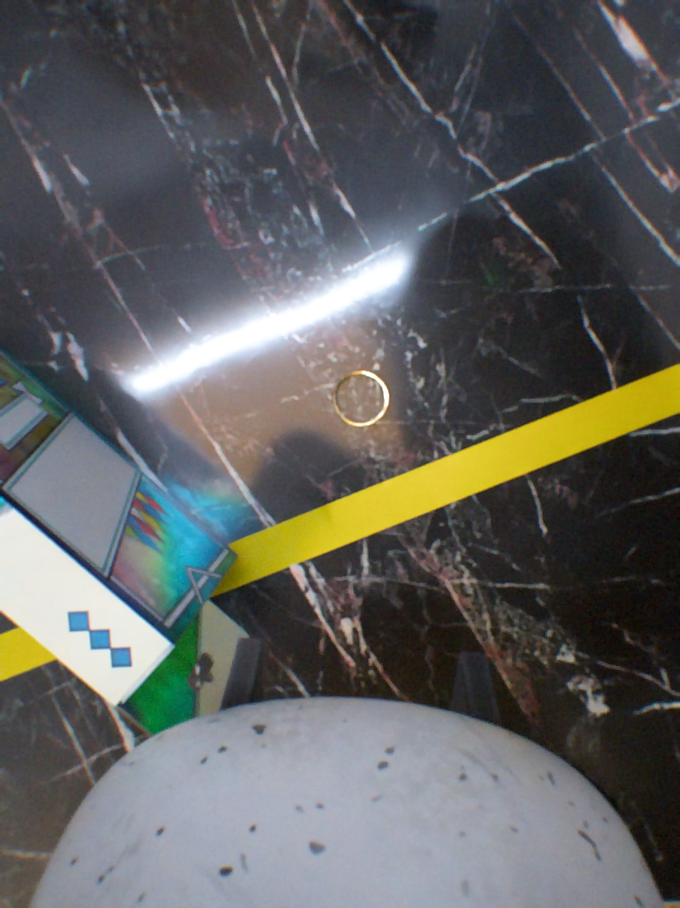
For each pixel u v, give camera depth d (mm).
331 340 254
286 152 247
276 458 259
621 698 268
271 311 253
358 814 69
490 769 77
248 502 260
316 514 261
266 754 76
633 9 242
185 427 258
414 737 79
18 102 246
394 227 250
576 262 251
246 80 245
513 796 75
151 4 242
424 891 62
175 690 194
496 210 249
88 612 167
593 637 265
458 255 251
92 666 168
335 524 261
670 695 268
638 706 268
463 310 253
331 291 252
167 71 244
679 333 253
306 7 242
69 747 271
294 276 252
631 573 263
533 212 249
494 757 80
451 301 252
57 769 272
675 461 258
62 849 78
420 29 243
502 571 263
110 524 198
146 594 179
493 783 75
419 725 81
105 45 244
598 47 243
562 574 263
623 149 247
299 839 66
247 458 259
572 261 251
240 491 260
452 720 84
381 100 245
